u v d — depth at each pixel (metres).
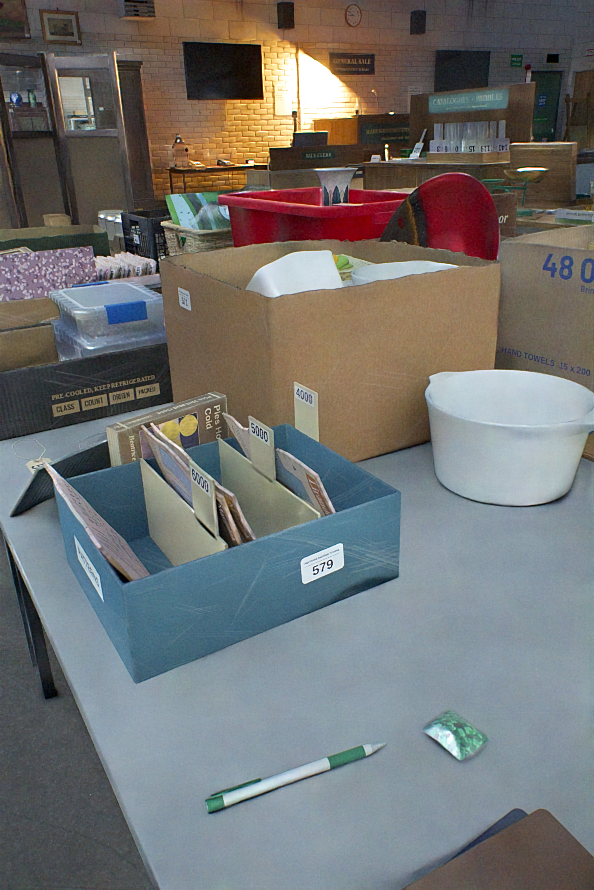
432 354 1.040
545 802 0.512
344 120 10.664
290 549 0.674
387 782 0.530
